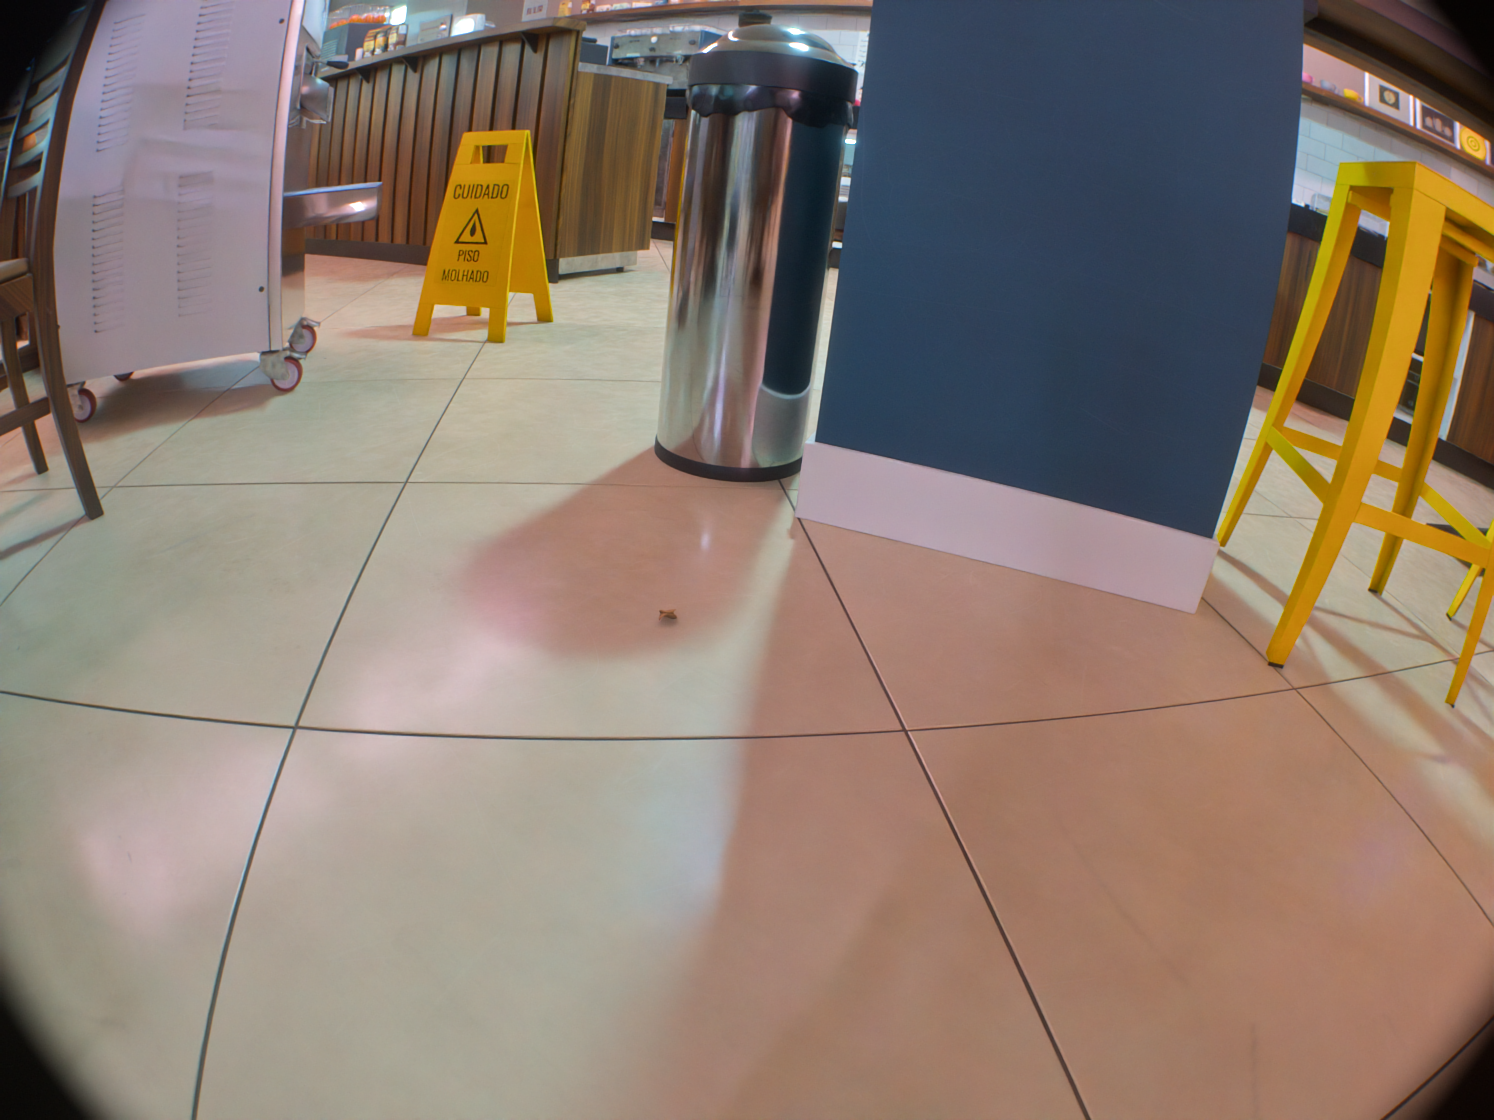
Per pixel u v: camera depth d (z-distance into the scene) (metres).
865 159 0.984
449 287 2.018
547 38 2.506
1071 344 1.006
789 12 4.201
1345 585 1.264
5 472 1.075
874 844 0.657
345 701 0.728
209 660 0.738
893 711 0.828
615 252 3.137
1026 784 0.739
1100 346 0.994
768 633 0.936
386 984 0.462
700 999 0.501
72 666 0.666
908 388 1.104
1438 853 0.616
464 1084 0.405
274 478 1.165
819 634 0.946
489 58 2.664
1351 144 2.817
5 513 0.935
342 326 2.153
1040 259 0.971
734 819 0.669
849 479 1.175
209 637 0.774
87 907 0.418
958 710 0.839
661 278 3.212
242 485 1.131
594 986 0.499
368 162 3.248
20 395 0.986
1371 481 2.050
